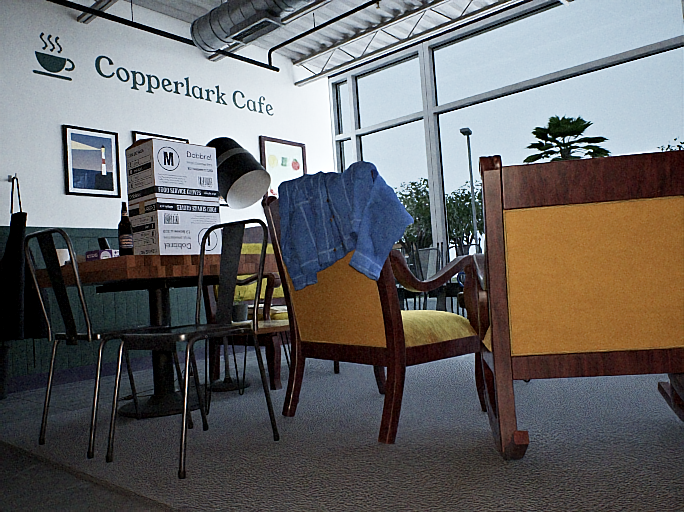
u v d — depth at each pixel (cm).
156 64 478.1
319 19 510.2
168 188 261.1
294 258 230.1
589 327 165.4
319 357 244.0
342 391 300.4
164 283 258.5
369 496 152.7
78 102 424.9
